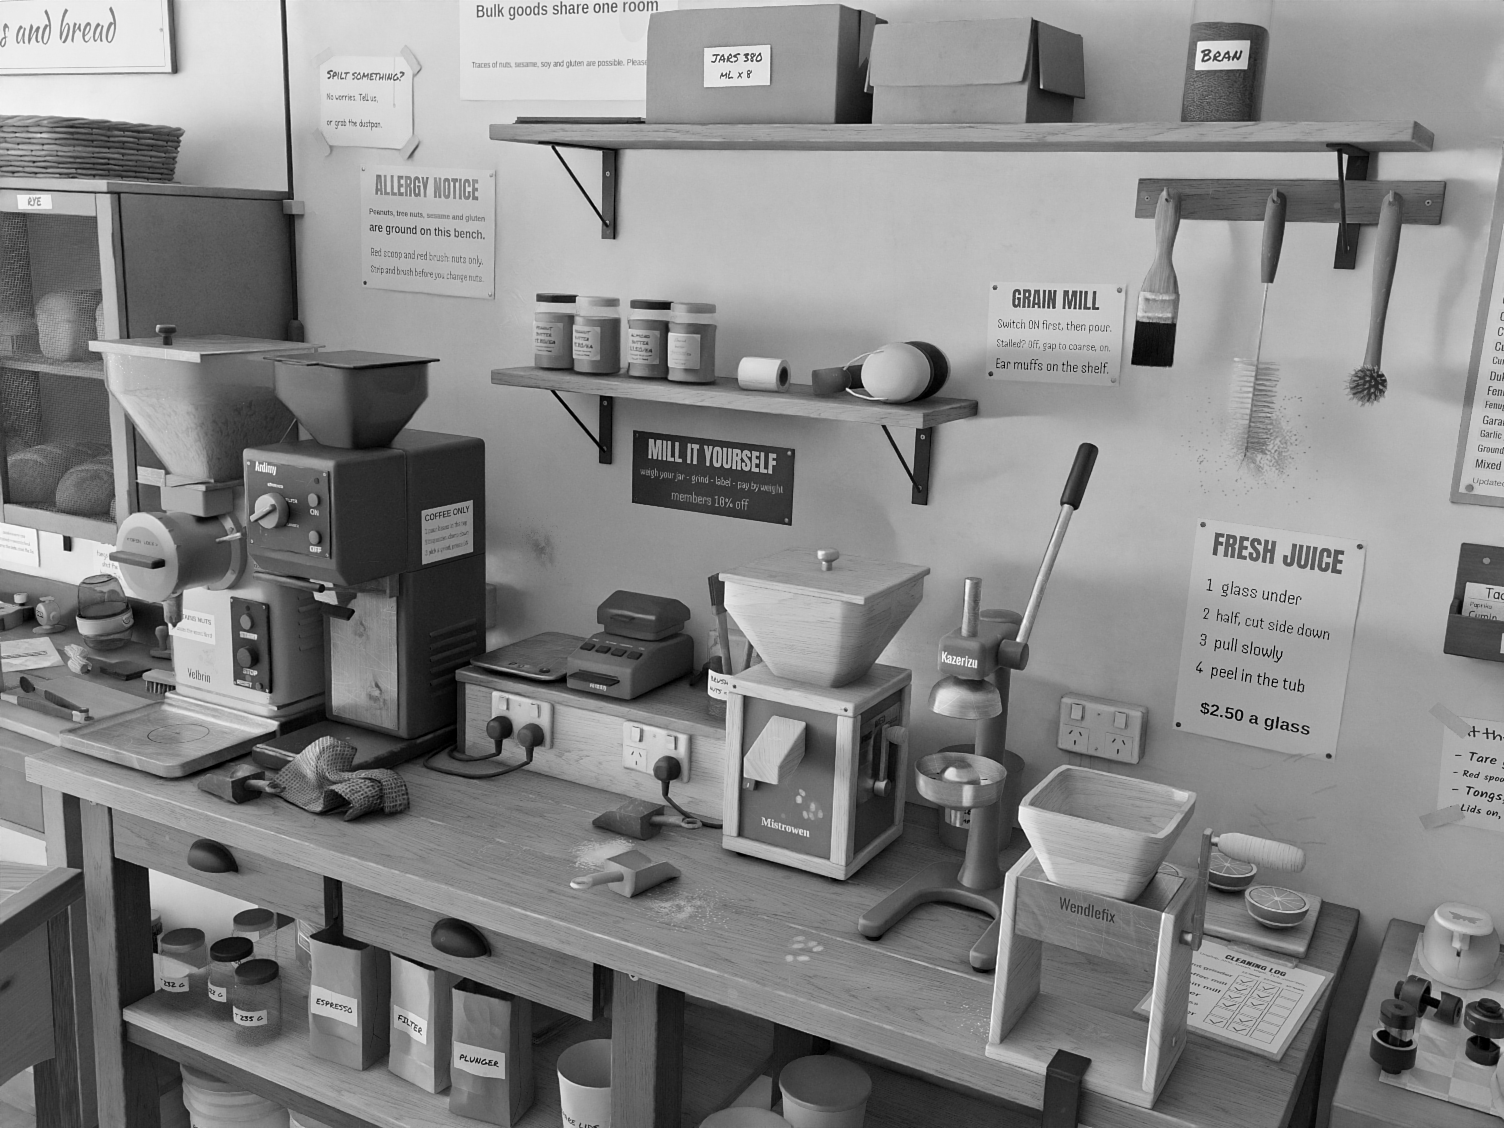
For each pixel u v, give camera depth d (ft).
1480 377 5.788
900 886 6.232
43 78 9.612
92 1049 8.450
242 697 7.931
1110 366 6.516
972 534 6.983
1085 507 6.689
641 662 7.307
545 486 8.191
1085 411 6.612
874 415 6.405
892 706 6.606
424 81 8.111
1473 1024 5.175
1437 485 5.961
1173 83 6.188
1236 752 6.547
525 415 8.173
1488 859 6.116
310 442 7.420
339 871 6.569
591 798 7.272
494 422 8.289
